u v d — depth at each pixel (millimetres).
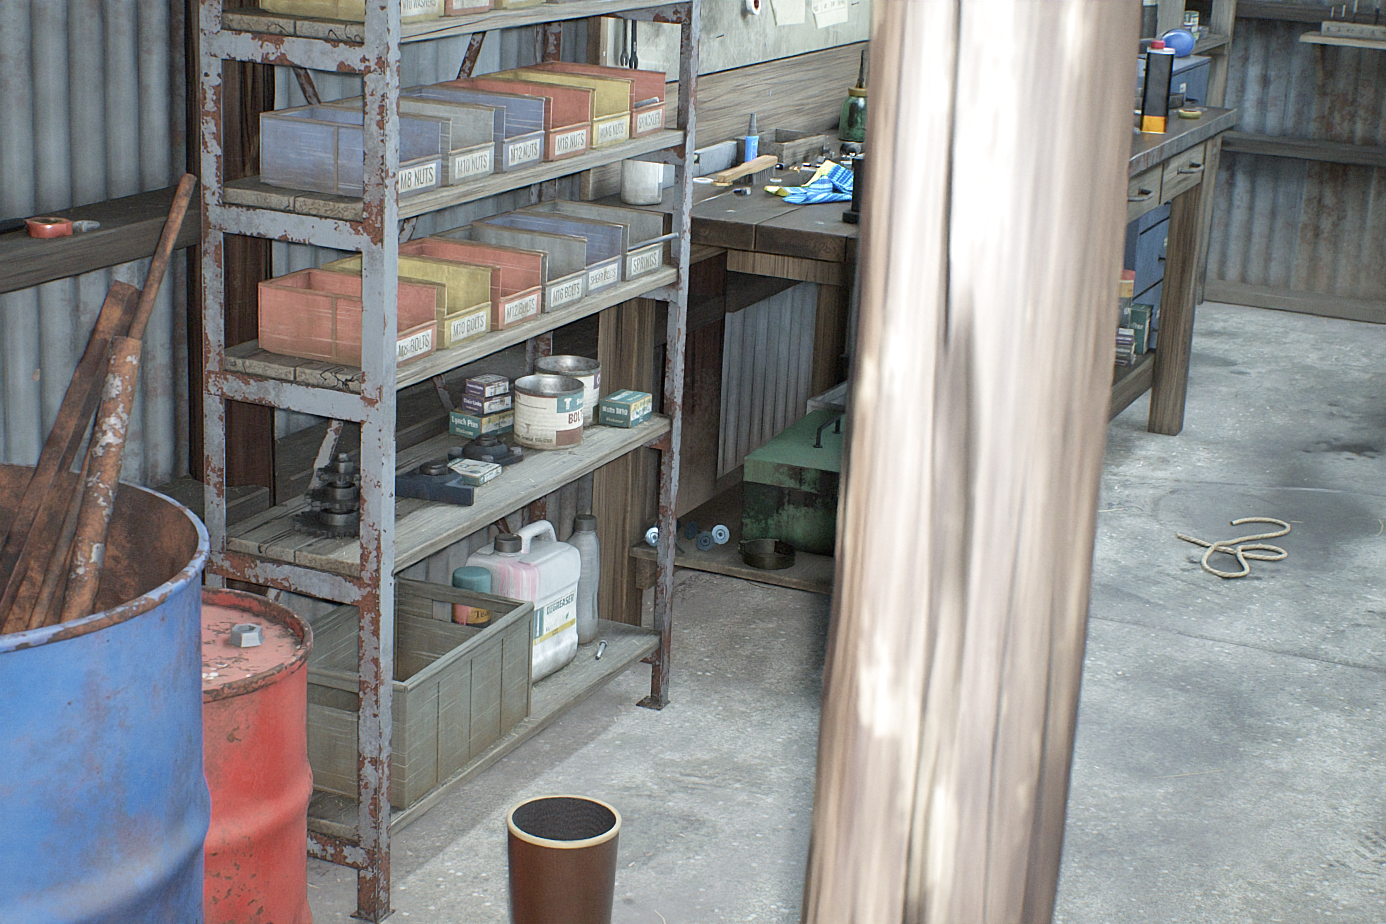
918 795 1195
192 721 2297
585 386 4017
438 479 3589
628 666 4121
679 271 4038
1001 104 1101
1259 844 3827
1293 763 4161
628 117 3812
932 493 1158
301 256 3788
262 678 2730
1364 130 7858
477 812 3801
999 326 1132
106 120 3288
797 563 4422
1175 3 7033
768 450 4545
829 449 4573
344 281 3394
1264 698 4461
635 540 4493
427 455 3824
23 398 3212
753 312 5585
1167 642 4736
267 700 2755
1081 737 4231
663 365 5107
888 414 1156
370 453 3225
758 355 5678
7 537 2487
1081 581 1191
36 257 2954
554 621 3990
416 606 3869
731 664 4499
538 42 4058
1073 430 1161
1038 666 1187
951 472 1153
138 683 2175
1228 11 7714
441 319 3377
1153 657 4648
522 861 2847
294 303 3288
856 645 1197
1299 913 3592
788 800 3905
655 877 3606
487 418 3922
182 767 2278
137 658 2167
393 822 3430
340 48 3091
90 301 3313
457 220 4248
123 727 2169
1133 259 6445
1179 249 6171
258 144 3400
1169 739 4242
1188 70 6673
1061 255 1130
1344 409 6679
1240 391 6826
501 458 3785
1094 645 4699
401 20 3133
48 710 2094
